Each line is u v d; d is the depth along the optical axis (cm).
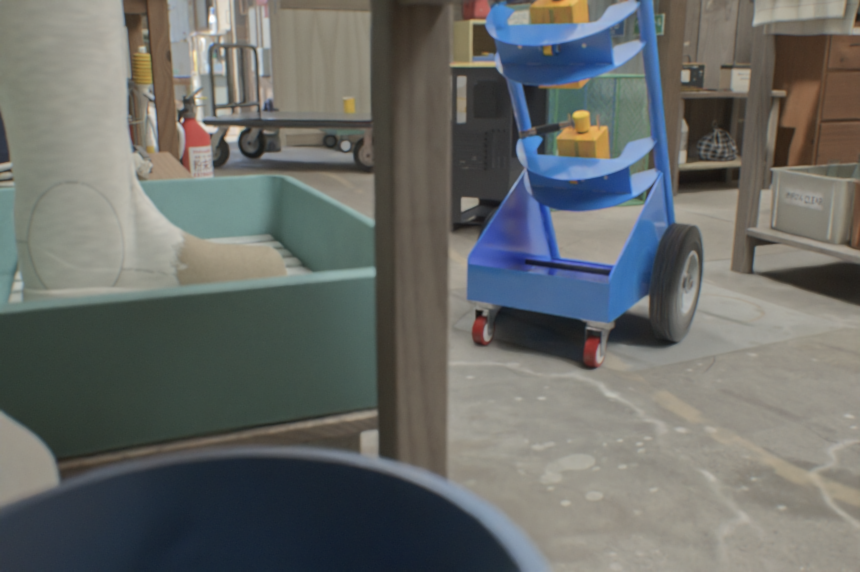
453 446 131.2
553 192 181.2
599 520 110.0
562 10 154.0
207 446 67.5
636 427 138.0
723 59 406.4
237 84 809.8
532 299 167.5
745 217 234.1
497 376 160.4
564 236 289.8
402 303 60.0
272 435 69.4
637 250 169.1
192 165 279.8
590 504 114.0
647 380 158.5
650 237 175.4
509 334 185.1
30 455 46.0
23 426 61.9
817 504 114.0
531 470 123.5
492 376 160.4
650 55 158.6
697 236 178.5
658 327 173.7
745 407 146.1
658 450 129.8
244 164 494.6
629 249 164.6
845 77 384.8
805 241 218.0
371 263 88.8
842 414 143.2
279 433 69.6
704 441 132.9
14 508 34.4
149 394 64.9
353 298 68.9
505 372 162.5
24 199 80.2
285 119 449.1
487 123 281.6
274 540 39.8
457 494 35.6
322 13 580.3
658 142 171.4
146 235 85.8
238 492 39.4
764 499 115.3
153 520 38.4
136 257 85.7
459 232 296.6
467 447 130.8
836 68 381.5
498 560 32.5
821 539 105.6
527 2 439.0
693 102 405.6
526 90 324.0
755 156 229.6
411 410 62.5
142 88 250.8
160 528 38.6
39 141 78.4
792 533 107.0
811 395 151.3
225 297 64.6
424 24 55.6
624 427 138.0
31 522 35.0
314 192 110.9
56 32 75.9
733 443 132.2
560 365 166.3
